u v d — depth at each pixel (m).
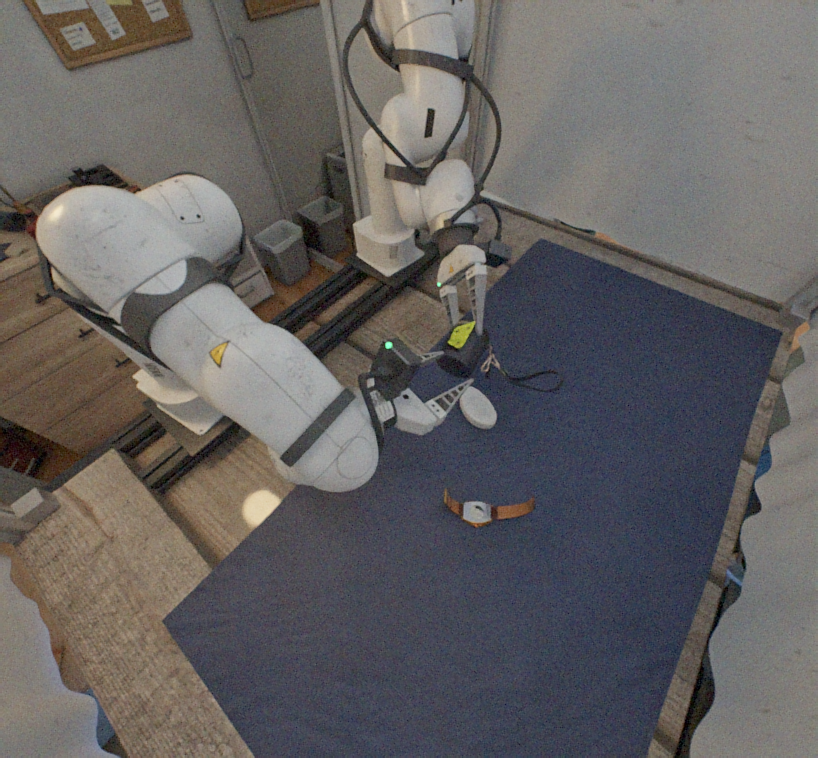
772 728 0.368
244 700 0.461
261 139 1.876
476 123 0.969
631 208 0.909
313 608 0.516
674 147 0.774
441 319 0.835
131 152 1.526
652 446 0.642
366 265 0.881
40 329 1.245
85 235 0.217
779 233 0.758
